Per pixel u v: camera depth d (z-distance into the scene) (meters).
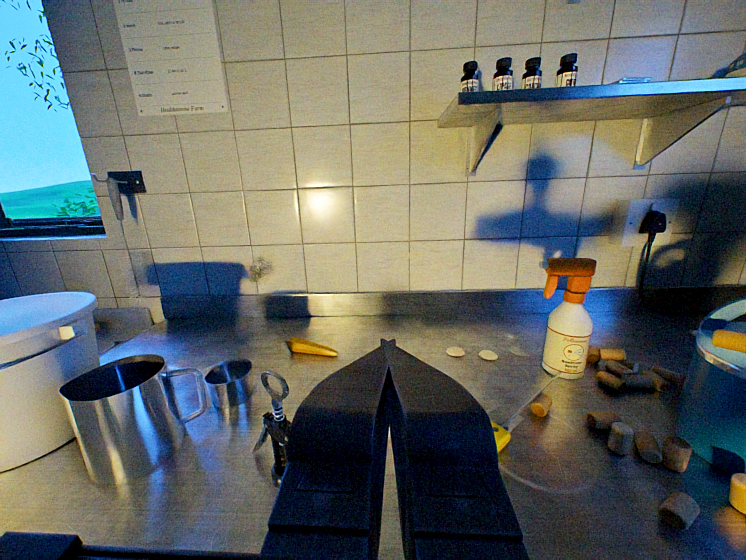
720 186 0.735
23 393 0.379
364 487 0.059
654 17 0.647
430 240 0.806
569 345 0.515
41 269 0.880
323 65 0.701
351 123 0.734
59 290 0.897
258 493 0.348
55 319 0.392
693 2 0.637
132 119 0.753
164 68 0.714
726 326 0.371
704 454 0.367
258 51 0.698
